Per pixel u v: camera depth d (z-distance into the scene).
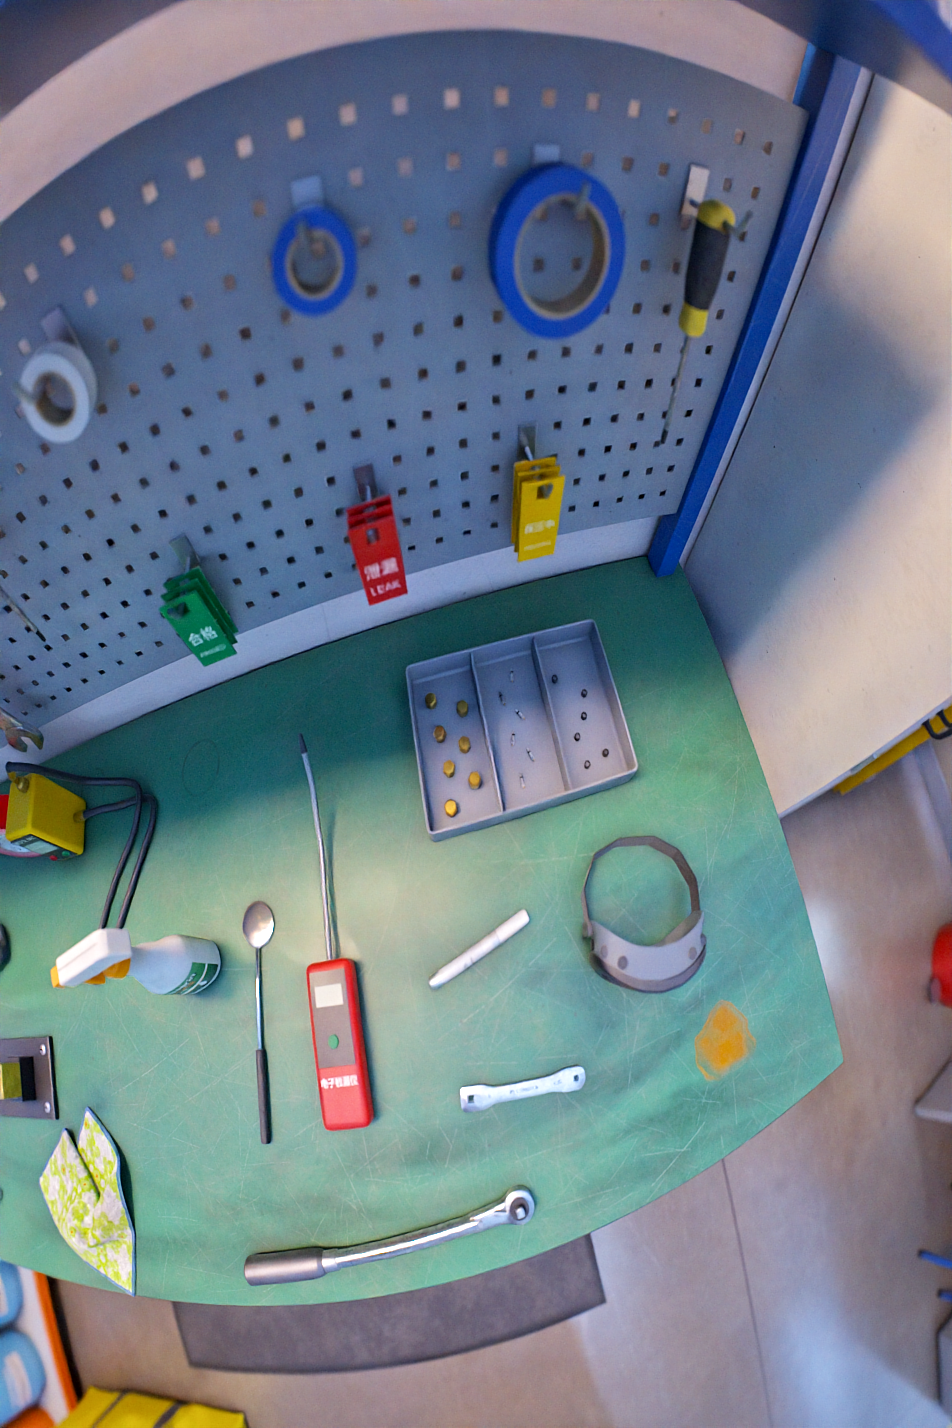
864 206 0.257
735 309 0.371
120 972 0.345
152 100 0.142
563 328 0.312
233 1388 0.728
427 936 0.540
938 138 0.154
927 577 0.328
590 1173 0.444
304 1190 0.424
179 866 0.553
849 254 0.299
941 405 0.262
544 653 0.671
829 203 0.296
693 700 0.656
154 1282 0.346
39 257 0.153
